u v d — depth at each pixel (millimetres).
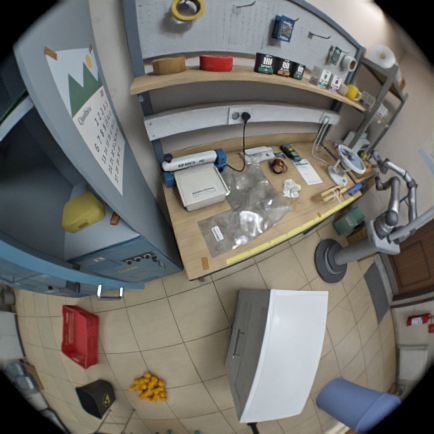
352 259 1033
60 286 572
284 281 1310
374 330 877
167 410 593
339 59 365
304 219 665
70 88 130
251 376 426
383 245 641
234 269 1365
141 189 651
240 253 582
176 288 1258
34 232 276
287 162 855
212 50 341
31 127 229
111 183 324
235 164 814
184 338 1040
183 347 997
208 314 1161
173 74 297
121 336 973
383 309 993
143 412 522
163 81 261
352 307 1107
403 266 938
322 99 683
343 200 742
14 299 688
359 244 945
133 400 596
